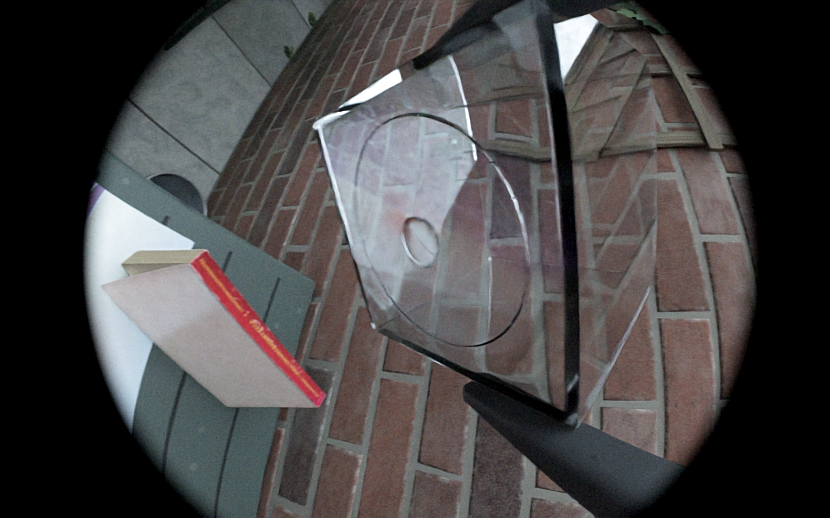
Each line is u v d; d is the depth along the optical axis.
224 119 0.930
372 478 0.381
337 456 0.409
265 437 0.408
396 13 1.019
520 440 0.060
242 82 0.983
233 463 0.354
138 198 0.265
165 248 0.293
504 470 0.334
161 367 0.284
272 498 0.413
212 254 0.347
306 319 0.538
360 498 0.375
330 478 0.397
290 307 0.467
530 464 0.329
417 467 0.370
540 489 0.313
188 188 0.718
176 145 0.786
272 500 0.412
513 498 0.317
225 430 0.350
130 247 0.258
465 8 0.854
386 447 0.394
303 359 0.505
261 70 1.055
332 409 0.447
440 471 0.359
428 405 0.399
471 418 0.375
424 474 0.362
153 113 0.710
